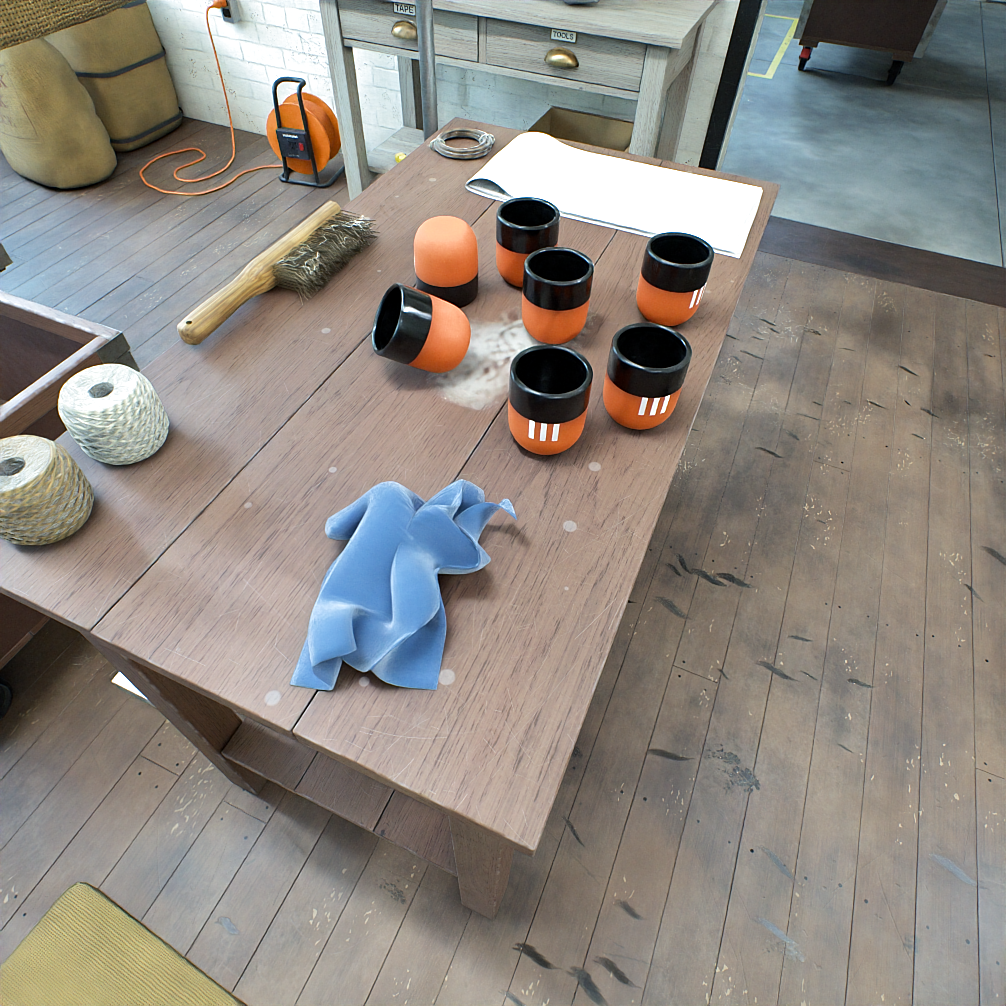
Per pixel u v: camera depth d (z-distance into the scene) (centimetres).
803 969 107.7
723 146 241.0
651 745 130.2
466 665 54.5
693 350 81.7
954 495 173.7
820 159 301.0
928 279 239.4
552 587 59.5
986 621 149.8
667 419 73.8
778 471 177.7
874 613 150.4
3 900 111.3
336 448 69.8
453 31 189.1
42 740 128.2
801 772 127.6
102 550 61.0
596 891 114.1
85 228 248.6
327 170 283.2
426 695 52.8
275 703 52.1
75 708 132.3
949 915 113.0
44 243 241.4
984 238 259.0
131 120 280.6
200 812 120.6
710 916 112.1
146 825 119.1
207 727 98.6
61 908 110.4
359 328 83.1
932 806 124.2
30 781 123.4
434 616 54.7
